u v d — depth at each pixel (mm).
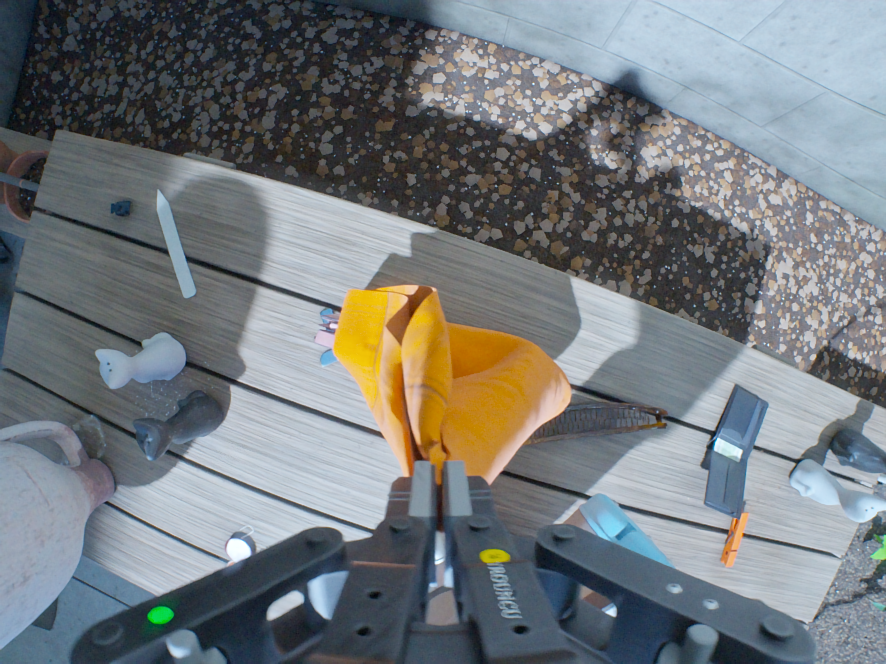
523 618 64
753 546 463
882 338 987
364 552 99
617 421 450
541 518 459
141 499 461
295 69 942
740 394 440
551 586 91
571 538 93
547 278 439
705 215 968
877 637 775
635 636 74
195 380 449
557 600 91
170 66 940
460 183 967
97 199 433
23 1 906
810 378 446
